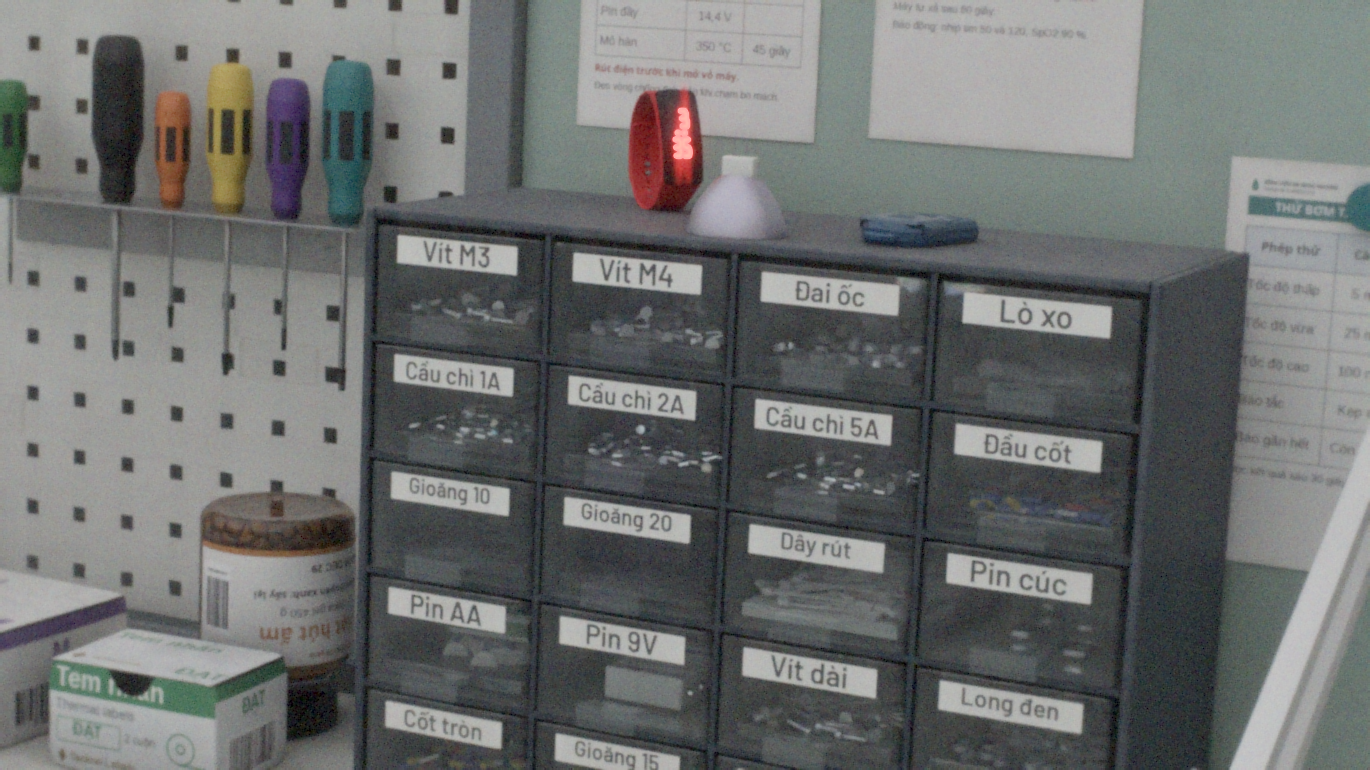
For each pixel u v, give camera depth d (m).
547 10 1.470
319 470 1.577
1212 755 1.353
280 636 1.447
